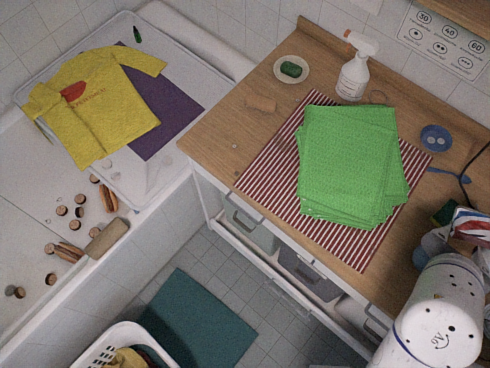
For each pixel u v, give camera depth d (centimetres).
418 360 57.1
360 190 96.7
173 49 164.7
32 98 151.2
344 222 103.7
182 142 115.2
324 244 101.9
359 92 116.1
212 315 179.4
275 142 114.7
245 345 174.0
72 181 191.4
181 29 176.2
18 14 138.3
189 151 113.9
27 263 175.0
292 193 107.9
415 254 96.5
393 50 114.1
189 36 174.6
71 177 192.0
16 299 168.2
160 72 159.5
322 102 120.5
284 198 107.3
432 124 117.1
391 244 101.9
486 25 68.5
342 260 100.1
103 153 141.4
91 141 144.0
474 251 82.9
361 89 114.8
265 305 181.6
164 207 148.0
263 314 180.0
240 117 118.7
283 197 107.5
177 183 144.5
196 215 182.6
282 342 175.0
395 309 95.2
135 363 162.3
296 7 128.2
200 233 196.2
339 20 119.9
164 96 154.0
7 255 176.4
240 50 168.7
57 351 151.1
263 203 106.7
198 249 192.8
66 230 181.5
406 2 100.3
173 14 180.0
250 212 124.4
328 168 98.4
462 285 56.4
